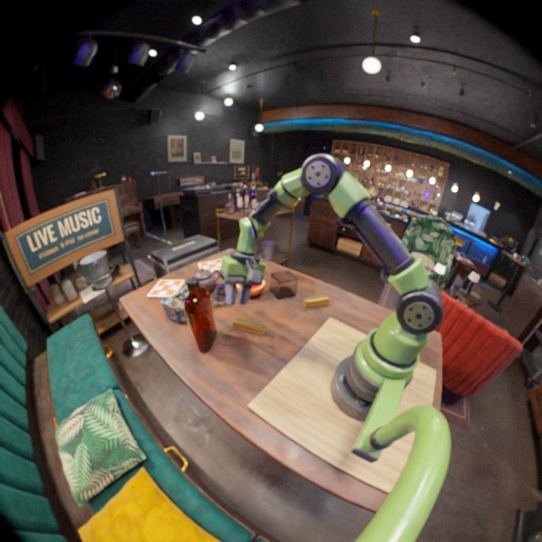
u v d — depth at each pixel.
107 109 1.464
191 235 3.062
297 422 0.377
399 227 2.352
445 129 2.424
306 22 0.686
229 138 4.223
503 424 0.907
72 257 0.833
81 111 1.074
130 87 1.466
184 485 0.411
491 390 1.201
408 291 0.253
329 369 0.497
